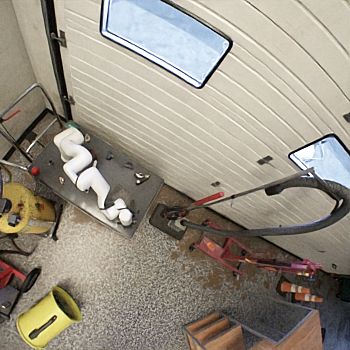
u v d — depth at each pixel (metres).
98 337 1.414
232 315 1.955
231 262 2.160
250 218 2.011
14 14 0.790
